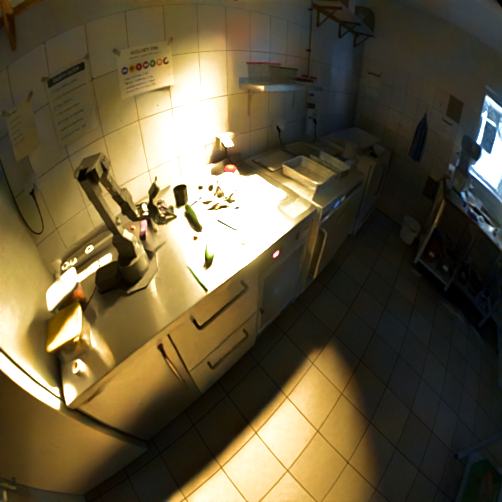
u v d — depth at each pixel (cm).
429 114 155.8
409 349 142.4
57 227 75.1
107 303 70.7
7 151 39.5
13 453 24.7
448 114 133.8
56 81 45.2
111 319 66.5
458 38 72.1
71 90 52.8
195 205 109.9
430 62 121.0
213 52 90.8
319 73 155.2
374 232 241.2
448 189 143.5
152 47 68.8
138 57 67.2
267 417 122.8
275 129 148.9
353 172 142.3
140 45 64.5
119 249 71.5
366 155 176.0
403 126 193.3
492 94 71.6
